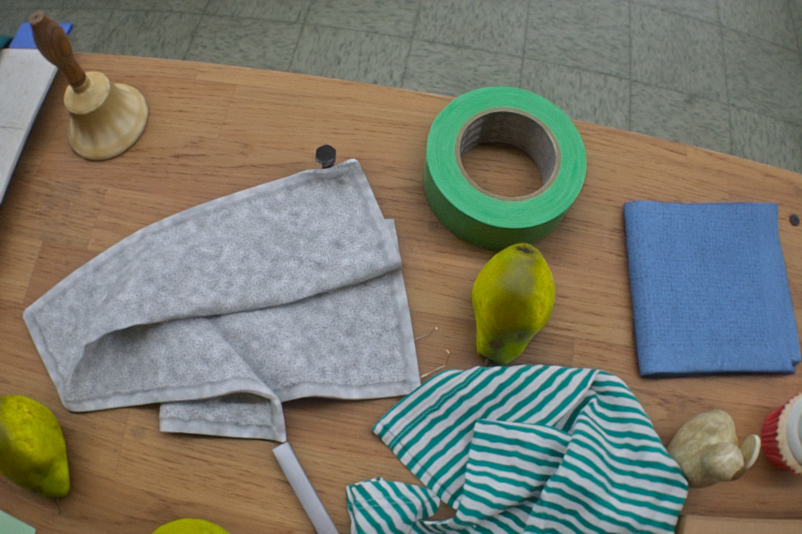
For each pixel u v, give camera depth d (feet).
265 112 1.785
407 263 1.649
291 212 1.670
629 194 1.726
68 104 1.588
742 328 1.570
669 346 1.540
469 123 1.597
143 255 1.581
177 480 1.459
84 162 1.729
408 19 5.495
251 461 1.481
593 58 5.412
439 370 1.562
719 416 1.384
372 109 1.793
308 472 1.477
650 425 1.413
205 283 1.552
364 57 5.349
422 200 1.706
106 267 1.615
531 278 1.391
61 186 1.703
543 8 5.582
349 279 1.562
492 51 5.399
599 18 5.569
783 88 5.416
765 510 1.449
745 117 5.278
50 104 1.794
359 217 1.656
